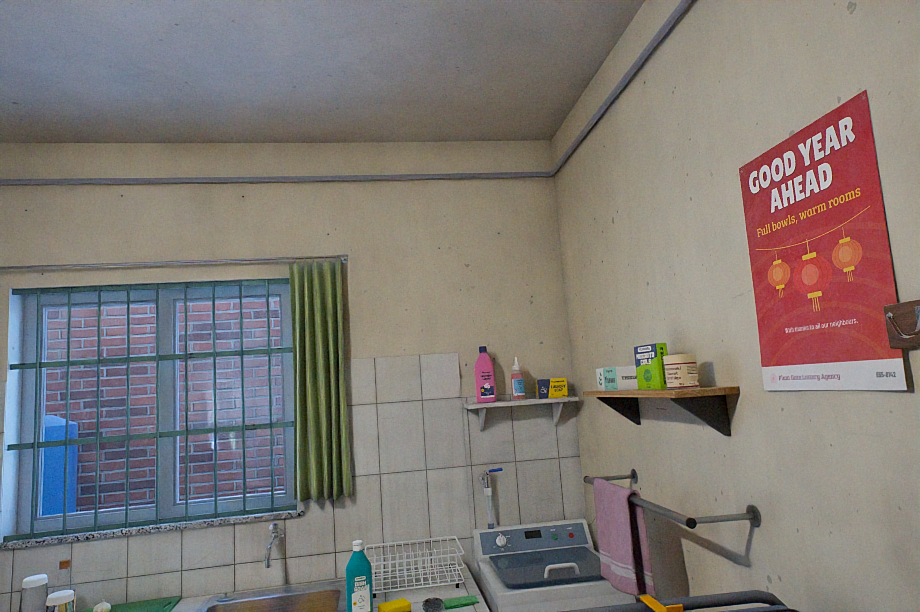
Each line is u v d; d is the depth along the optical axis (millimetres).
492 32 2023
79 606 2410
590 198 2462
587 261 2531
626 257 2143
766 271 1388
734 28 1474
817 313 1240
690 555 1813
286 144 2772
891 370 1065
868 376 1122
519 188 2892
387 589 2346
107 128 2532
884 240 1075
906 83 1026
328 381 2614
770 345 1383
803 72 1254
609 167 2254
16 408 2545
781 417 1370
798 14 1263
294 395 2586
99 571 2434
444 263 2794
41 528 2525
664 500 1957
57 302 2648
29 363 2526
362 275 2736
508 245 2847
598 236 2395
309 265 2648
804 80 1252
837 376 1198
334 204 2764
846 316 1168
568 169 2713
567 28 2033
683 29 1702
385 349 2705
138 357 2583
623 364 2217
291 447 2692
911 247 1028
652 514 2050
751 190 1431
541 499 2707
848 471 1189
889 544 1108
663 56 1818
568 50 2166
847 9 1140
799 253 1282
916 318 1003
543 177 2916
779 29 1320
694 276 1700
